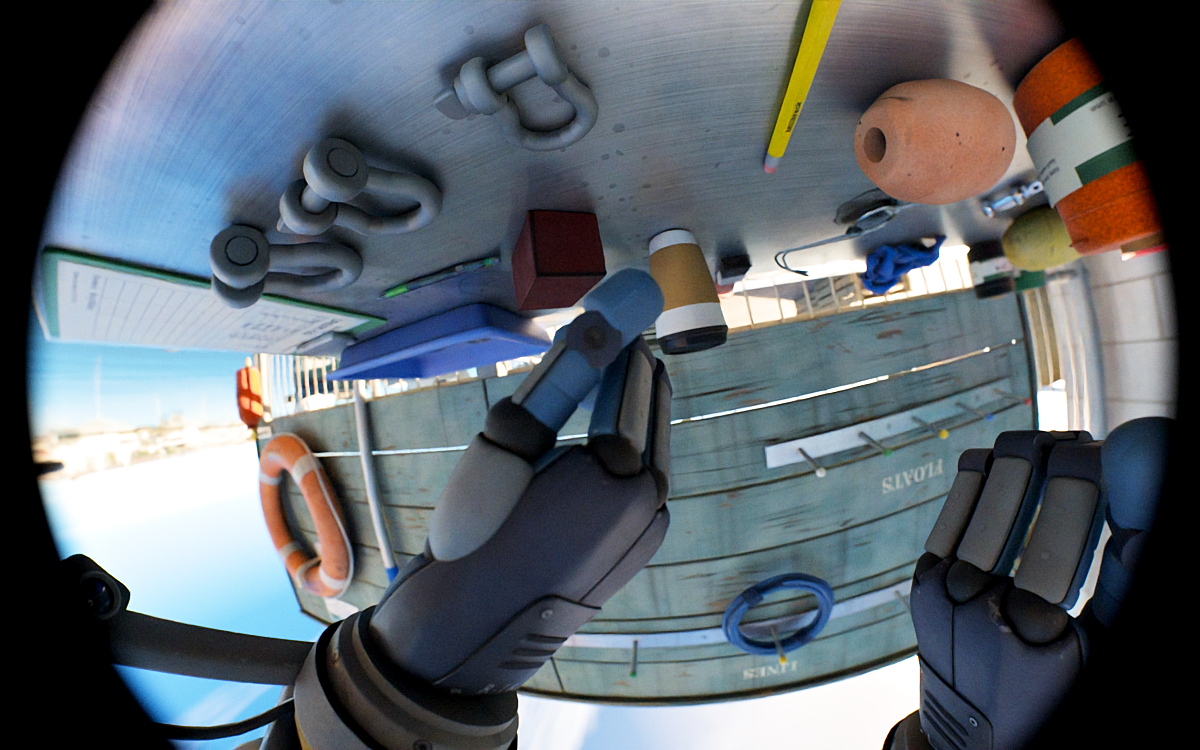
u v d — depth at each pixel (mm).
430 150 116
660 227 249
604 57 88
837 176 177
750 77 98
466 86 75
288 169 91
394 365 536
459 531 57
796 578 442
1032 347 375
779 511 513
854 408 493
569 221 200
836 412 501
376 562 707
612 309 74
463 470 64
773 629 478
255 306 184
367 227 138
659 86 105
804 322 519
